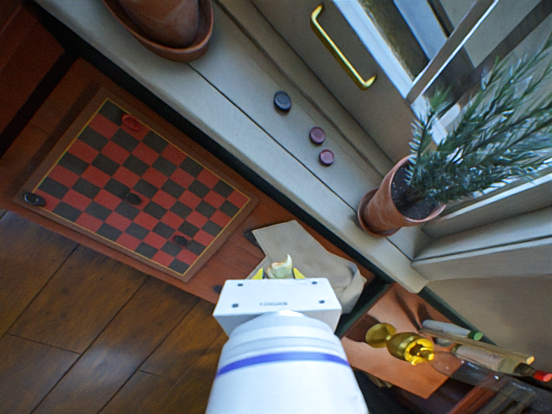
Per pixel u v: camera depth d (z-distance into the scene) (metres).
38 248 0.903
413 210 0.329
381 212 0.334
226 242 0.494
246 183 0.465
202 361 1.282
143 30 0.247
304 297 0.180
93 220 0.406
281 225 0.506
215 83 0.288
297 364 0.098
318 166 0.358
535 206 0.290
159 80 0.273
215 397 0.097
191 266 0.479
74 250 0.942
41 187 0.371
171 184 0.420
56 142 0.367
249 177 0.493
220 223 0.466
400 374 0.710
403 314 0.624
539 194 0.273
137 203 0.409
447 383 1.331
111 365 1.145
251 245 0.512
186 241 0.454
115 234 0.422
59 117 0.358
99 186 0.392
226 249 0.499
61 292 0.977
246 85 0.298
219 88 0.291
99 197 0.397
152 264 0.457
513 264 0.306
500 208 0.319
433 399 1.328
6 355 1.000
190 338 1.214
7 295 0.927
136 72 0.268
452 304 0.609
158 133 0.389
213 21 0.254
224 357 0.117
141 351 1.164
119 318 1.080
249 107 0.307
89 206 0.397
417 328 0.659
